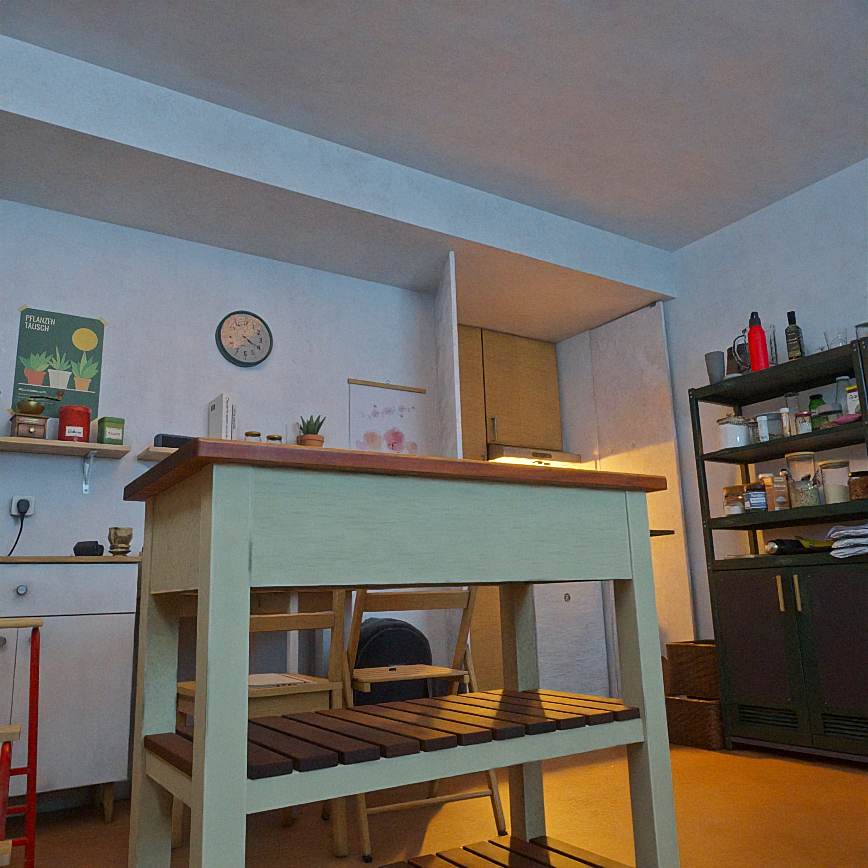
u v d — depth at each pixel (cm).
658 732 150.4
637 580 155.4
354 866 197.4
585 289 398.6
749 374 330.2
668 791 148.8
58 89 251.6
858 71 276.3
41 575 244.6
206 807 103.2
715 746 324.4
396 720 145.5
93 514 288.7
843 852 195.7
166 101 271.9
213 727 105.7
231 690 107.9
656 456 407.2
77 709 242.9
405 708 159.3
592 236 385.5
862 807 234.5
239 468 114.9
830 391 337.2
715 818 228.3
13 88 243.7
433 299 399.2
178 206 302.3
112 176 279.8
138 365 308.8
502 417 444.9
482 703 162.9
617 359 437.4
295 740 126.5
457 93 281.0
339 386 358.1
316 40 252.1
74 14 237.6
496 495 140.8
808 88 284.8
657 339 413.7
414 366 384.1
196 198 296.8
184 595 264.0
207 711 105.6
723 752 319.8
